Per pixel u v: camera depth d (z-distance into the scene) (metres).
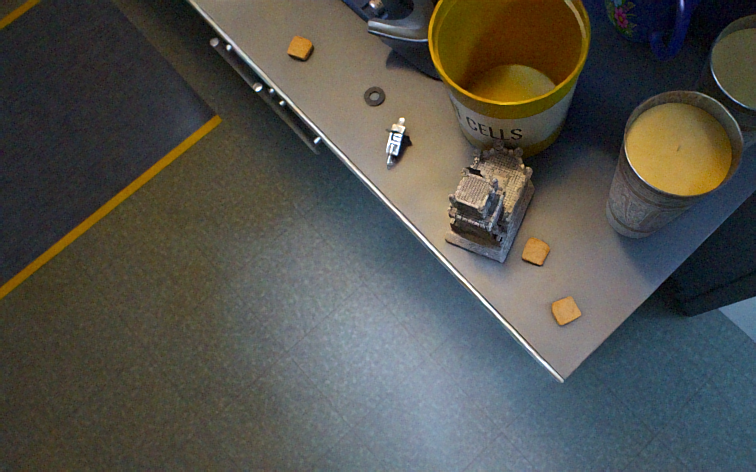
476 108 0.358
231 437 1.276
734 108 0.316
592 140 0.449
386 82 0.469
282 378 1.305
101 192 1.441
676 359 1.280
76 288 1.380
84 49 1.552
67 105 1.509
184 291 1.367
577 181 0.440
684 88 0.457
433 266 1.358
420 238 0.435
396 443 1.259
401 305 1.337
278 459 1.260
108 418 1.298
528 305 0.417
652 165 0.314
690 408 1.253
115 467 1.270
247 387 1.303
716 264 0.992
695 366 1.275
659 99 0.316
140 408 1.301
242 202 1.420
